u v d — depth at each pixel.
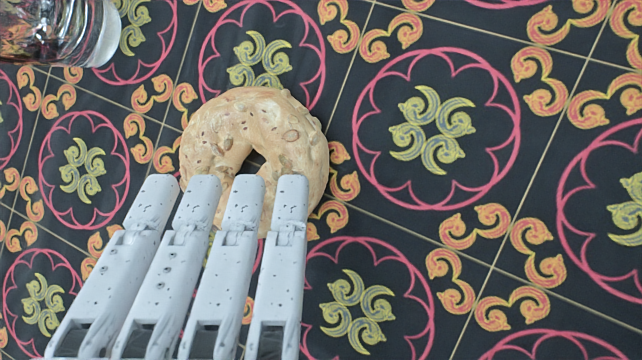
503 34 0.205
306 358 0.243
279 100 0.217
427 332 0.220
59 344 0.122
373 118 0.227
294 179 0.175
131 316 0.126
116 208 0.287
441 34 0.214
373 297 0.229
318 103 0.237
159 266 0.141
